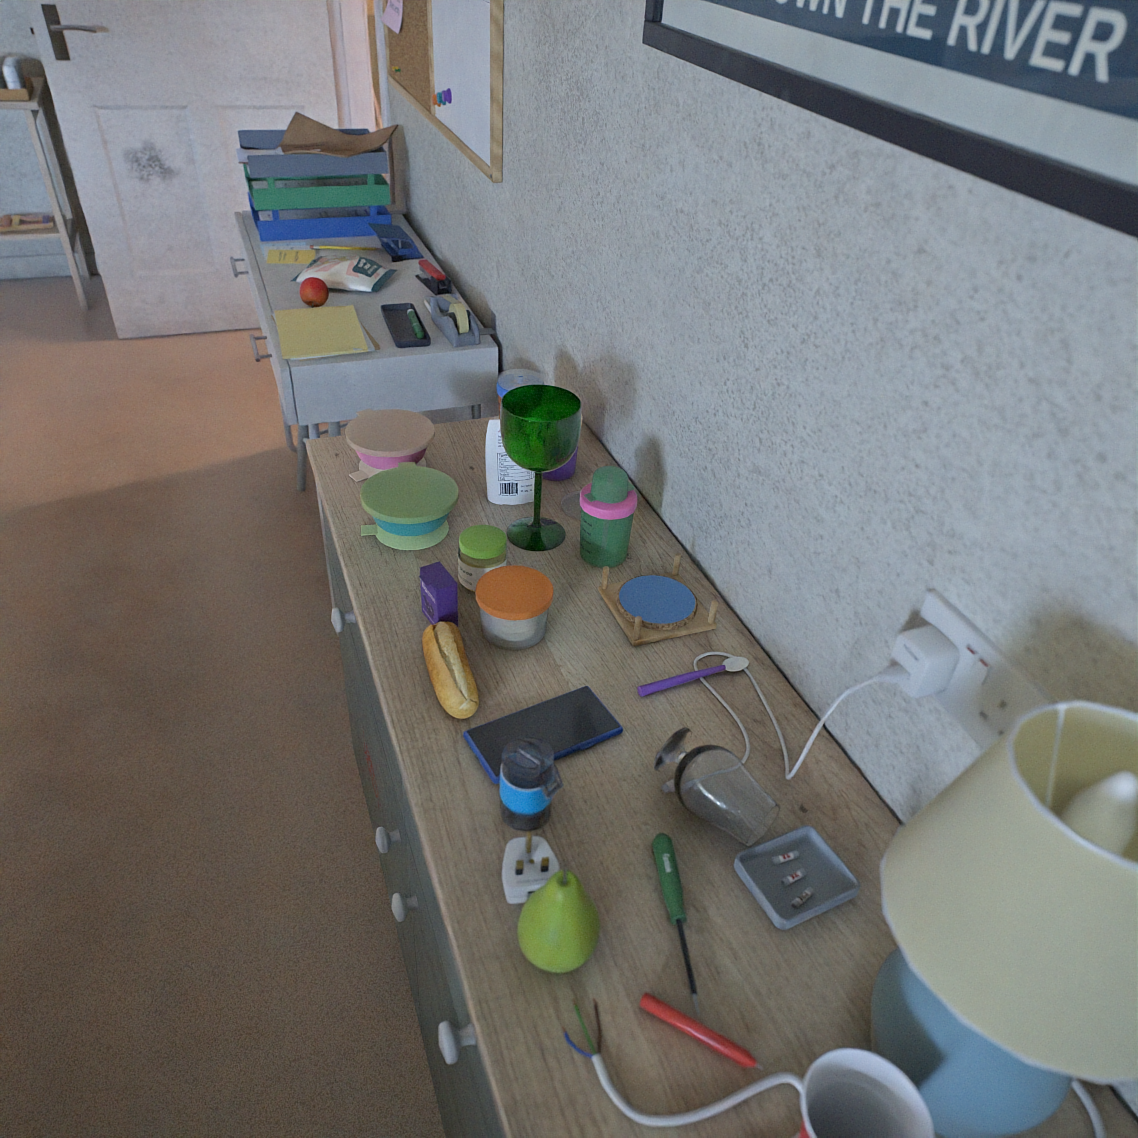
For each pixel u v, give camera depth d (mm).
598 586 1165
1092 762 602
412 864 1085
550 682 1023
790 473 976
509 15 1529
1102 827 518
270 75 3163
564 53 1345
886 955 784
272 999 1532
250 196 2450
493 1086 685
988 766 543
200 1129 1377
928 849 572
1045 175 602
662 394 1233
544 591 1051
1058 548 668
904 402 792
